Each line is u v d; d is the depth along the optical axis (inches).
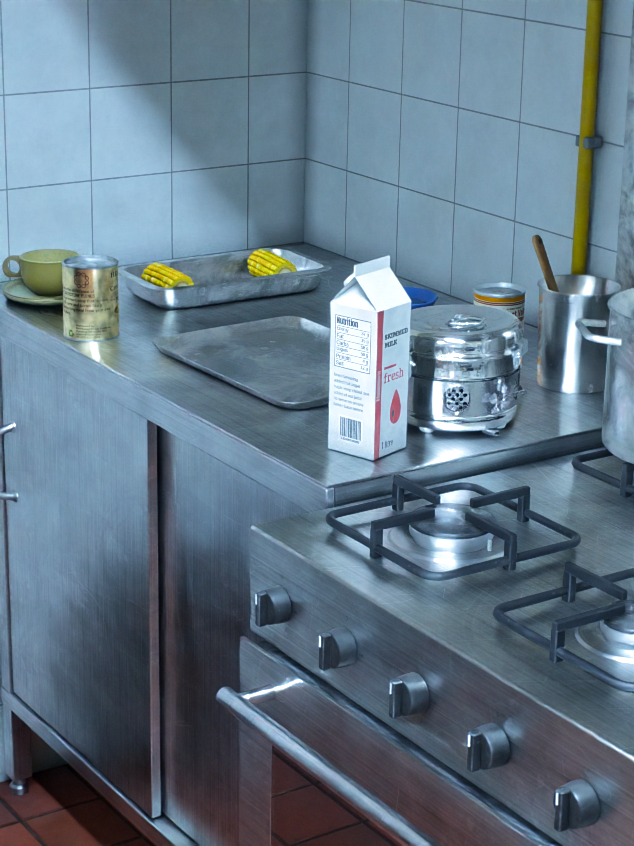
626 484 87.28
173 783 109.64
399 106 120.00
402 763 75.14
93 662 114.26
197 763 106.60
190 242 126.95
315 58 127.12
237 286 115.58
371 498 87.54
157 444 104.36
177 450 102.48
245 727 85.78
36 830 124.63
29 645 122.35
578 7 104.45
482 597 76.44
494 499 82.97
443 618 74.43
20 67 116.68
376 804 73.26
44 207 120.24
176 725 108.07
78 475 111.71
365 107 123.15
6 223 119.08
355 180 125.48
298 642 81.61
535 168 109.78
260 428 93.44
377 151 122.82
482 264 115.45
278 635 82.98
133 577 107.66
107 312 107.31
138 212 124.11
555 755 67.53
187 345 106.69
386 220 123.23
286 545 81.37
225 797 104.37
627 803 64.55
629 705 67.57
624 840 65.01
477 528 80.96
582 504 86.64
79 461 111.27
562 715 66.88
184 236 126.56
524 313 112.79
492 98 112.04
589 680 69.43
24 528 119.89
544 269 100.33
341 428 89.83
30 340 110.91
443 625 73.81
